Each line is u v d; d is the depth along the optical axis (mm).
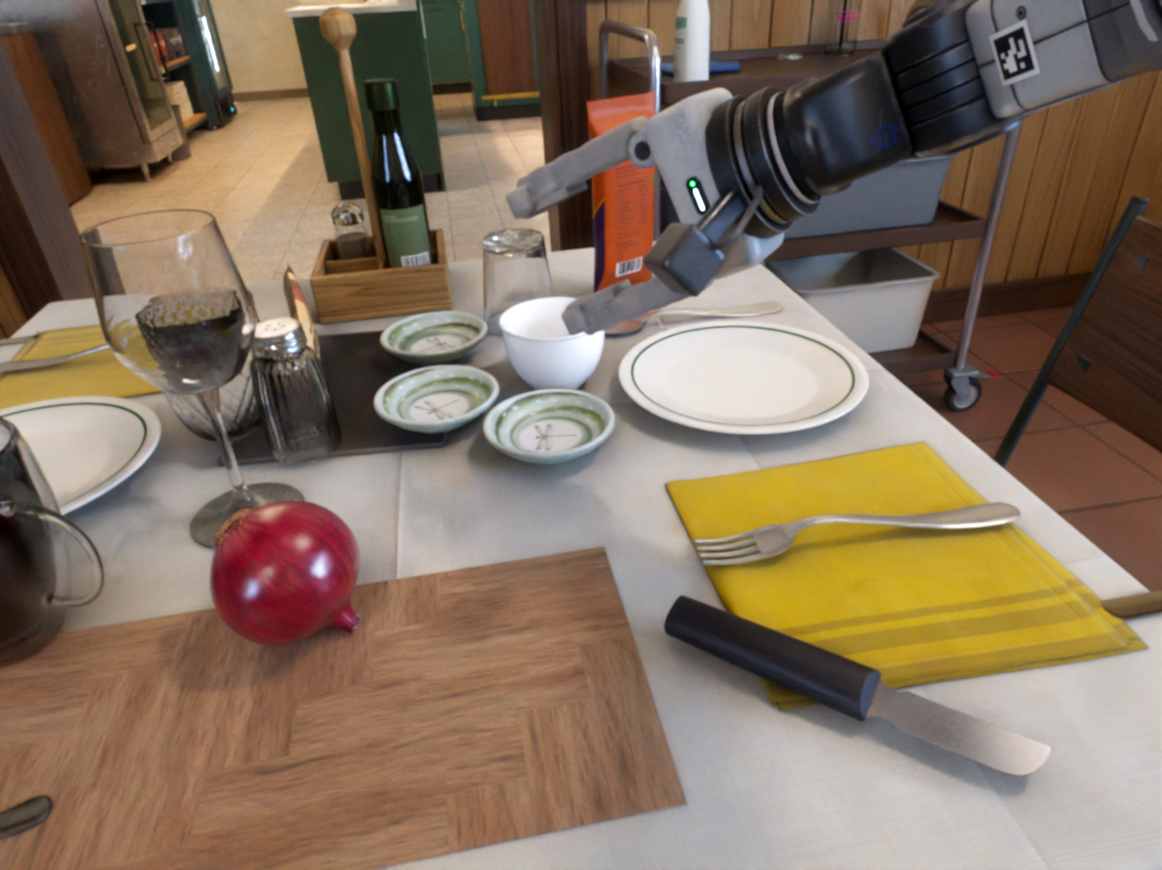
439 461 564
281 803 335
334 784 341
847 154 340
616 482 531
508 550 474
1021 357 2293
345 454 574
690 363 666
